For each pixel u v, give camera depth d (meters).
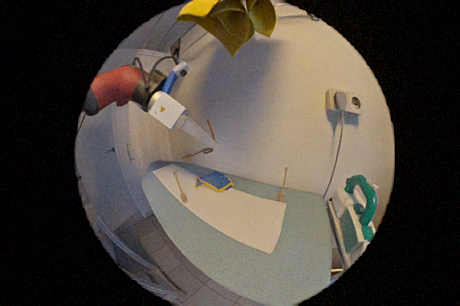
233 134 0.442
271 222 0.201
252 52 0.280
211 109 0.473
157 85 0.148
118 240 0.165
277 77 0.275
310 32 0.117
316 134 0.263
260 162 0.407
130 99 0.133
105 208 0.443
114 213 0.561
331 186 0.260
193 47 0.419
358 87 0.114
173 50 0.280
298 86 0.249
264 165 0.400
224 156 0.504
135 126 0.529
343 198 0.152
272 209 0.243
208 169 0.531
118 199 0.691
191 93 0.526
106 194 0.518
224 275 0.090
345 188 0.174
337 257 0.211
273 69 0.271
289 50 0.207
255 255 0.128
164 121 0.181
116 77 0.071
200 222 0.210
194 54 0.432
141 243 0.536
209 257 0.124
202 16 0.062
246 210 0.250
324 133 0.246
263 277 0.082
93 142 0.374
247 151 0.427
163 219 0.198
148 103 0.160
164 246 0.626
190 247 0.140
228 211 0.249
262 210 0.245
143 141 0.611
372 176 0.137
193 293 0.236
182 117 0.187
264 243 0.151
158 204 0.249
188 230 0.182
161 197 0.285
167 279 0.261
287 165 0.348
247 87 0.347
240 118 0.403
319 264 0.068
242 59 0.313
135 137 0.544
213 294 0.261
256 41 0.248
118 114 0.574
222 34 0.132
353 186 0.147
